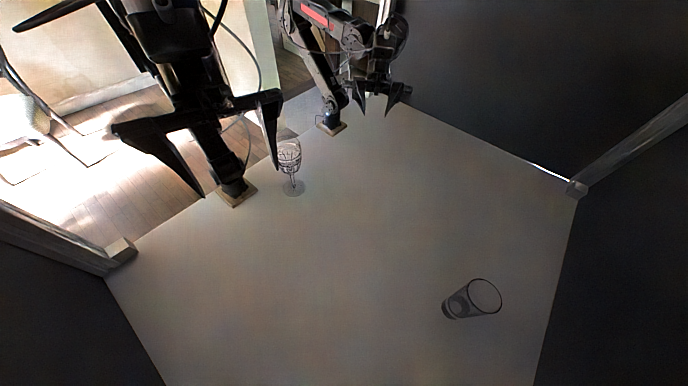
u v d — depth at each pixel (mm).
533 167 814
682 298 327
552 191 751
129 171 1705
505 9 637
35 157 1737
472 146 865
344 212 661
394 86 526
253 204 661
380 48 483
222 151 543
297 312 502
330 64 2634
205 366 440
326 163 773
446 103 893
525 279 573
